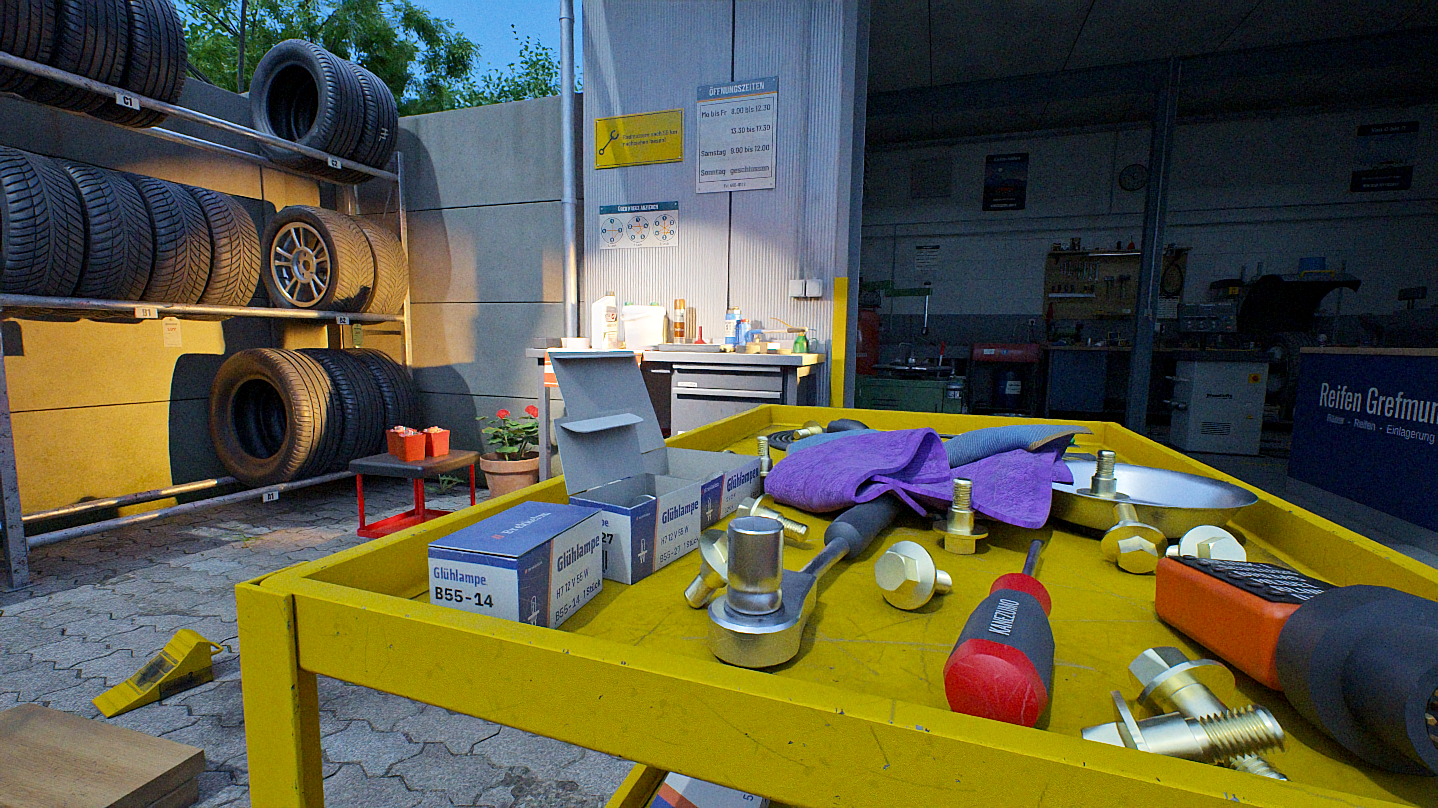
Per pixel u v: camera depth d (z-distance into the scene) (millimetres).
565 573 285
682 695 187
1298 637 202
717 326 3018
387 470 2379
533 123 3290
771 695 177
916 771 164
